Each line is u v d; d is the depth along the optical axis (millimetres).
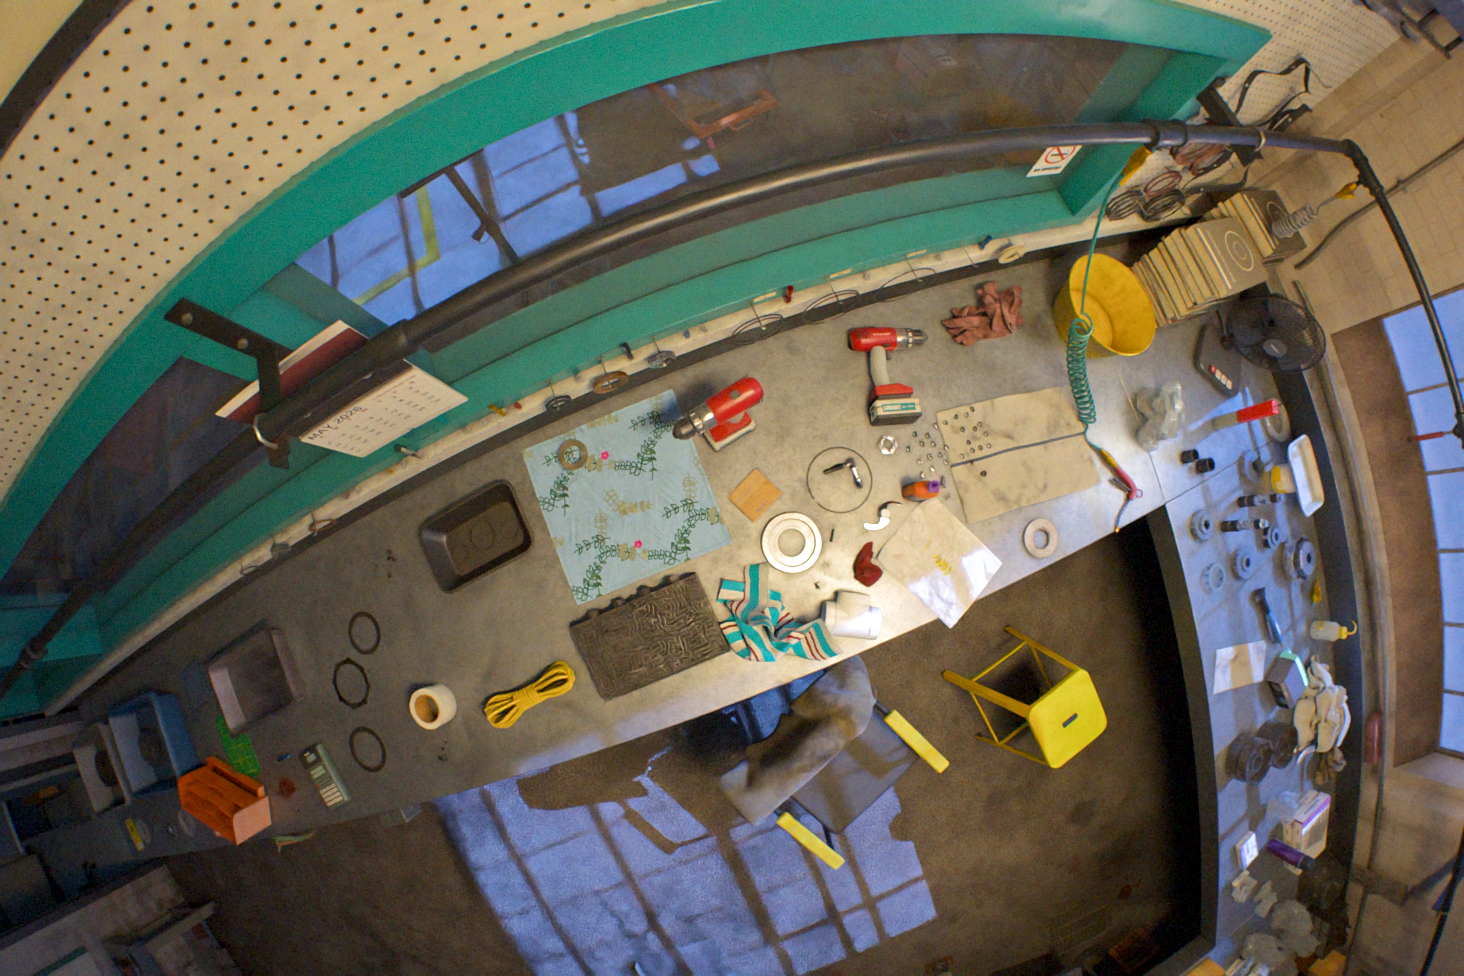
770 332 1246
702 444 1394
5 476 332
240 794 1291
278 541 1167
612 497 1390
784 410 1396
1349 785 1279
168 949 1847
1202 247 1034
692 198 519
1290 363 1135
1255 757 1271
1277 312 1032
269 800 1368
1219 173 978
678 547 1387
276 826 1366
